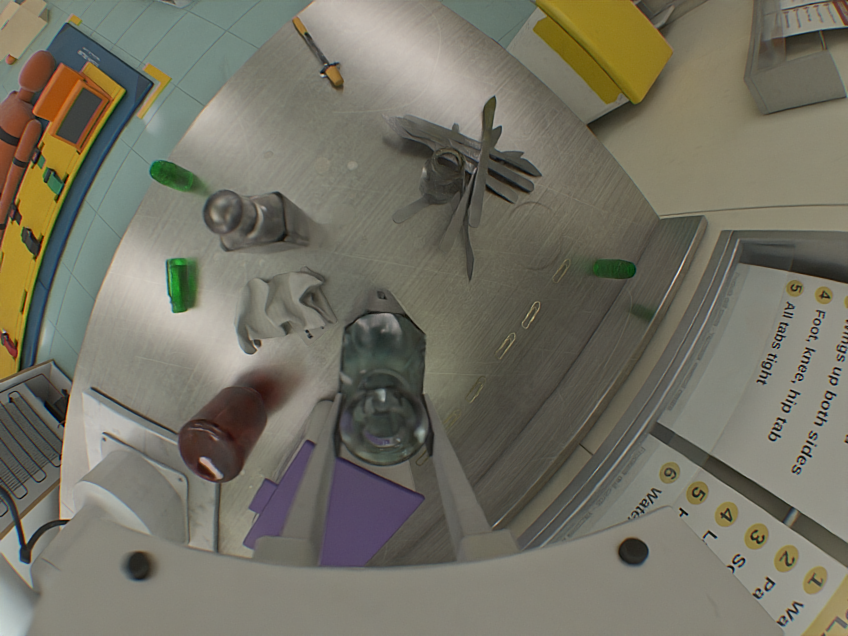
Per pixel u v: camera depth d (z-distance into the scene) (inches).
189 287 10.04
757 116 9.61
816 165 5.74
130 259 9.32
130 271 9.39
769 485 3.69
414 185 11.04
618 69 19.72
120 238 33.33
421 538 13.53
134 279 9.48
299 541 2.33
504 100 11.08
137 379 10.01
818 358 3.83
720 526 4.14
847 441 2.39
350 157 10.47
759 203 8.43
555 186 12.00
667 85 21.15
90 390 9.28
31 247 25.34
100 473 7.45
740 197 9.56
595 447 10.31
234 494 11.51
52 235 28.69
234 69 32.88
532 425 13.06
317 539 2.74
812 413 3.50
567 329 13.07
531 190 11.63
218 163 9.56
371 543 8.97
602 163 12.25
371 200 10.86
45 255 28.73
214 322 10.43
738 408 5.34
